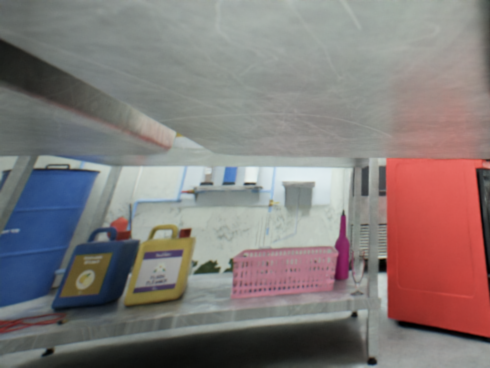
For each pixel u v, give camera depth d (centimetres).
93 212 317.6
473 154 38.6
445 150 35.5
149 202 328.6
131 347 154.7
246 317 123.5
